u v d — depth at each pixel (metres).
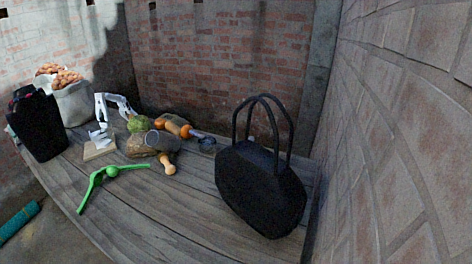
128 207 0.548
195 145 0.859
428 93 0.148
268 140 2.246
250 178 0.427
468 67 0.088
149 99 2.668
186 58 2.061
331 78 1.327
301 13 1.400
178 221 0.528
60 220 1.343
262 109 2.059
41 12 1.066
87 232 0.446
